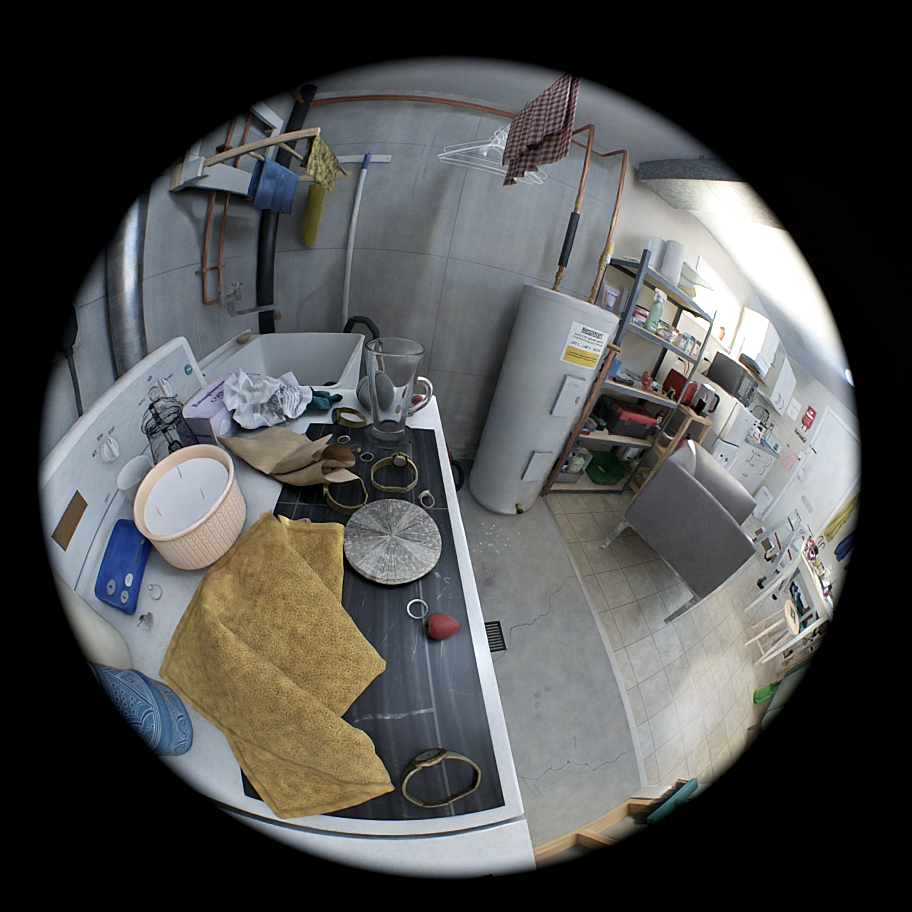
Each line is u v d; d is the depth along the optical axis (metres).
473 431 1.806
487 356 1.473
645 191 0.750
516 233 1.028
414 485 0.359
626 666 0.948
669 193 0.587
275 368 1.081
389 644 0.209
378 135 0.573
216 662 0.127
